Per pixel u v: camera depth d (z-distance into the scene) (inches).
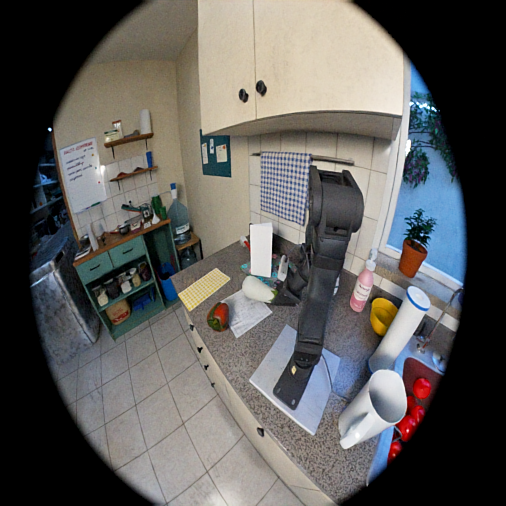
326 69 9.12
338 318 20.77
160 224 57.17
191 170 64.70
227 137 39.88
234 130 24.23
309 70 10.16
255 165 35.41
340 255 9.19
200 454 28.69
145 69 44.35
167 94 55.17
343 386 13.41
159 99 53.67
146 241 69.09
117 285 56.42
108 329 49.71
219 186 50.34
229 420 36.45
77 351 41.74
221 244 60.57
